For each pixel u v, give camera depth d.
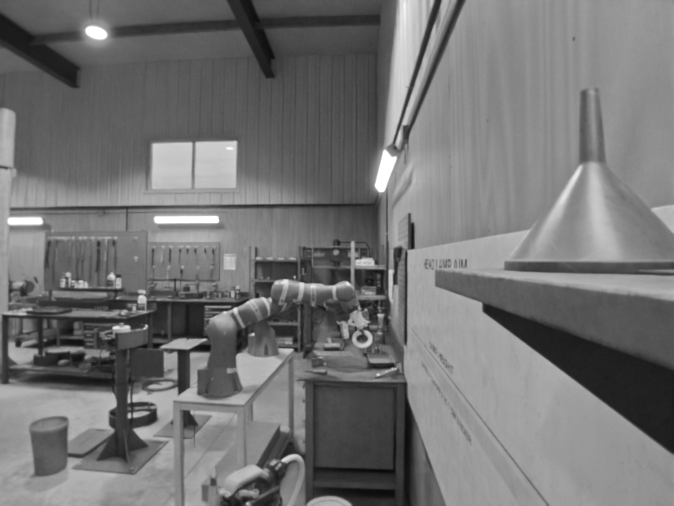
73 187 7.033
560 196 0.316
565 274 0.247
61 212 7.019
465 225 1.188
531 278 0.192
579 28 0.551
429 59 1.767
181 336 6.605
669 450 0.332
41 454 2.520
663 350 0.102
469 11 1.116
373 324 4.011
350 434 2.340
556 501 0.539
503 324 0.343
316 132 6.786
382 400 2.332
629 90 0.449
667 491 0.336
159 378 4.824
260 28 5.715
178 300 6.134
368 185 6.700
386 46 4.593
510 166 0.831
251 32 5.411
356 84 6.750
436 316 1.435
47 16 5.421
